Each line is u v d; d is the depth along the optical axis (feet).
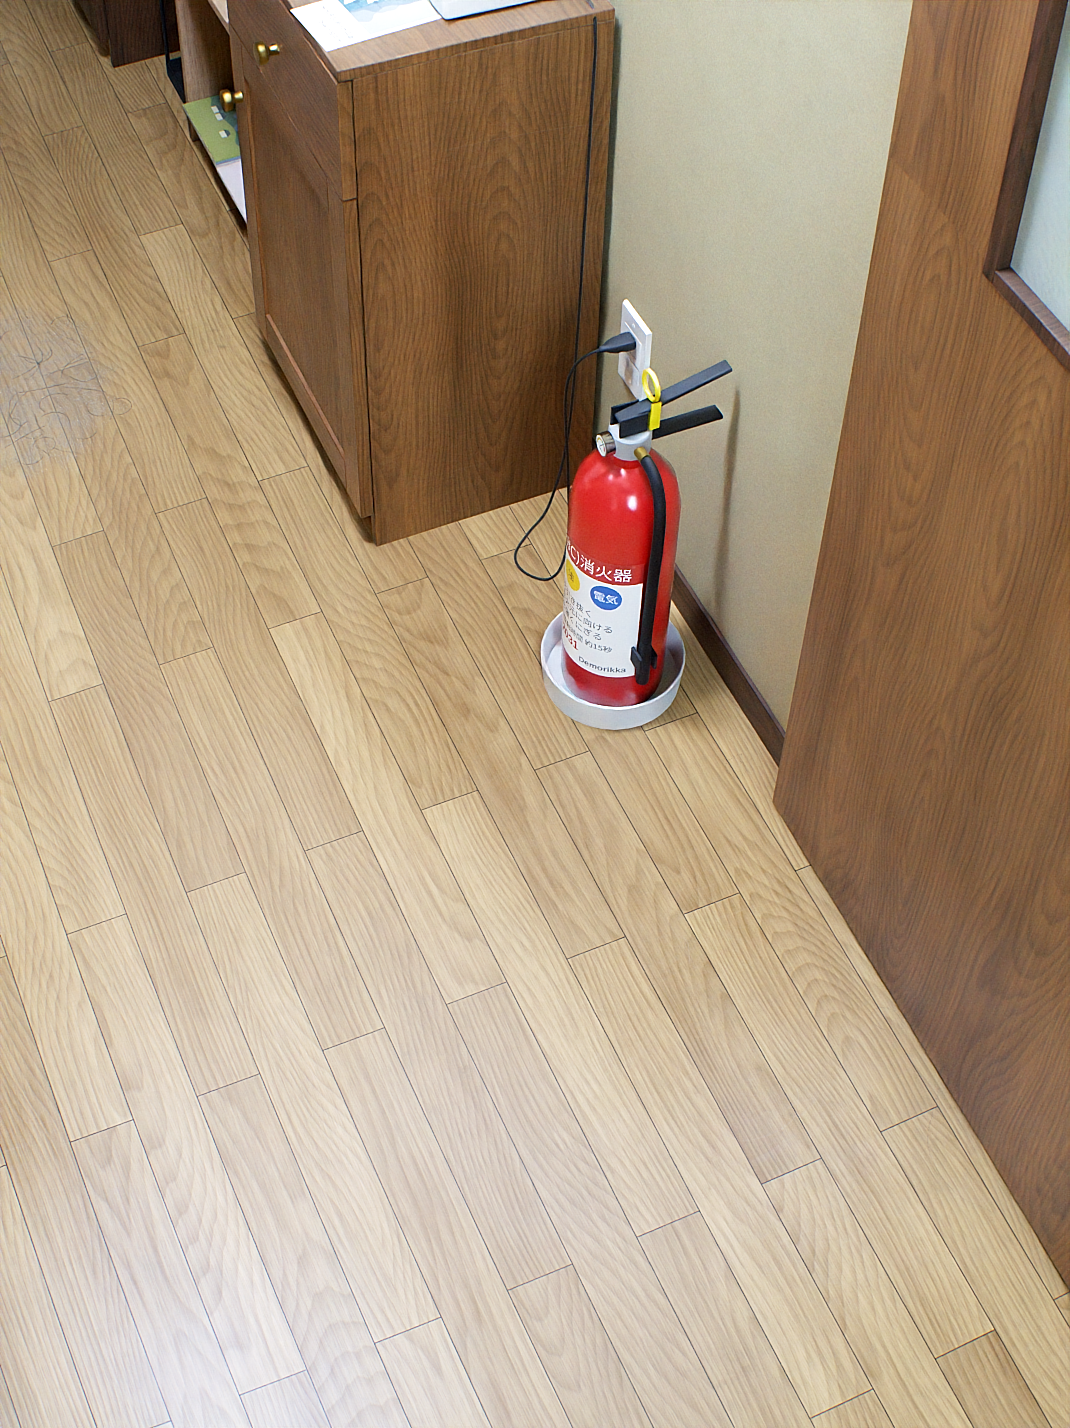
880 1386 6.553
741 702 8.297
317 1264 6.817
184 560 8.801
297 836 7.914
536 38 7.113
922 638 6.340
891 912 7.237
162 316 9.806
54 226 10.262
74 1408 6.466
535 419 8.669
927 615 6.258
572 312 8.271
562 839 7.921
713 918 7.704
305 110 7.420
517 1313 6.718
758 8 6.223
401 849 7.883
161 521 8.945
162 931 7.636
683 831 7.950
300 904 7.721
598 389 8.757
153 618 8.595
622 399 8.526
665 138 7.236
